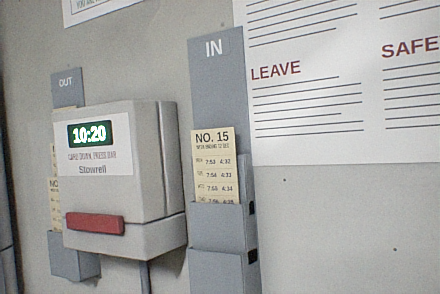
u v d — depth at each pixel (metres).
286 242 0.614
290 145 0.594
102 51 0.810
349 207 0.554
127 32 0.766
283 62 0.588
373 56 0.517
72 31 0.858
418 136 0.496
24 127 0.996
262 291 0.646
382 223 0.531
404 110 0.502
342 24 0.536
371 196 0.536
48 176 0.956
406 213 0.513
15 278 1.036
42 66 0.930
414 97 0.494
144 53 0.746
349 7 0.529
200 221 0.657
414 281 0.515
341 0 0.534
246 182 0.621
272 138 0.609
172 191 0.693
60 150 0.736
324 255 0.581
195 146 0.659
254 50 0.613
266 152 0.617
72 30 0.857
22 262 1.058
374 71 0.518
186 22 0.684
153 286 0.787
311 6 0.557
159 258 0.771
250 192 0.627
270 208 0.624
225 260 0.617
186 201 0.720
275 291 0.632
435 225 0.496
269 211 0.626
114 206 0.666
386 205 0.526
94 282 0.892
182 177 0.720
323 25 0.550
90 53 0.831
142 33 0.744
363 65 0.525
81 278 0.835
